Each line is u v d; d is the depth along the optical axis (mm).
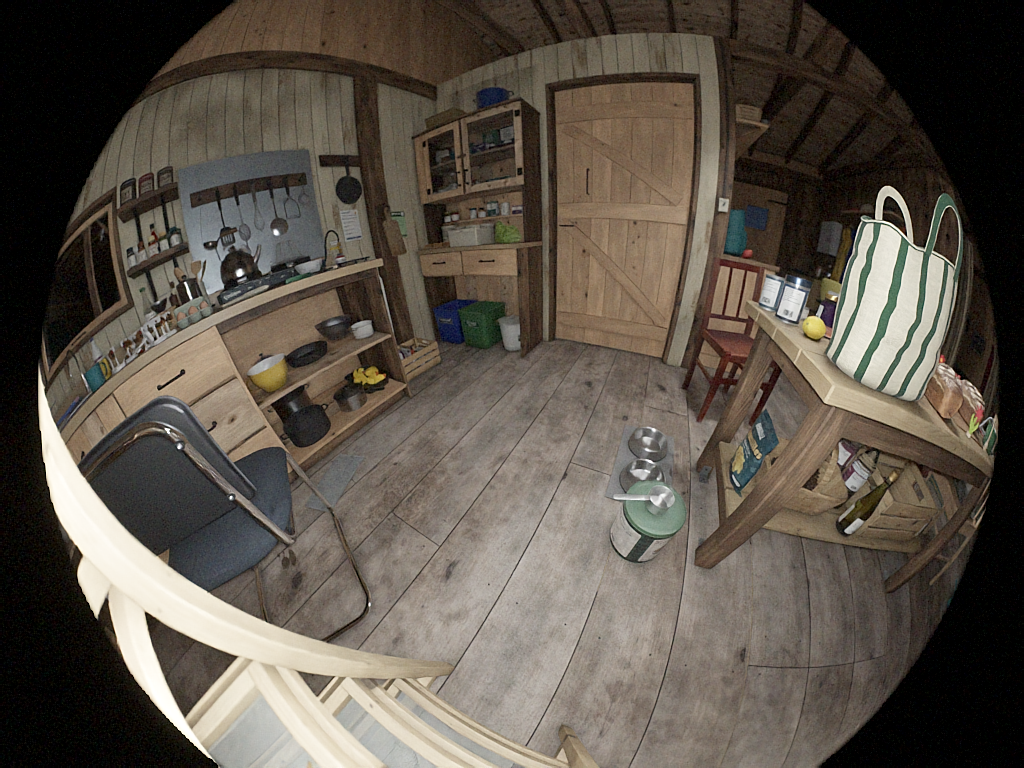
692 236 1349
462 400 1610
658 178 1295
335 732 78
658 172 1283
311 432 1093
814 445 340
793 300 469
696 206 1236
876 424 249
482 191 1596
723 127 870
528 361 2015
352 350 1225
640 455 1131
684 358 1804
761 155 2079
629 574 718
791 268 2689
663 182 1295
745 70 963
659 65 792
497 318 2232
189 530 237
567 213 1712
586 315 2095
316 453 1156
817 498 490
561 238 1859
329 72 723
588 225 1710
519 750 208
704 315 1314
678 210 1348
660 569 714
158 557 337
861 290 215
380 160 1305
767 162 2088
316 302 1363
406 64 1086
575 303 2105
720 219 1203
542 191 1645
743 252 1407
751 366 713
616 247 1705
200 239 636
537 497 1010
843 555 504
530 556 804
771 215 2487
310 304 1331
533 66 1084
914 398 165
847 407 251
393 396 1584
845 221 1492
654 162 1257
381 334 1395
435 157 1732
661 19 800
